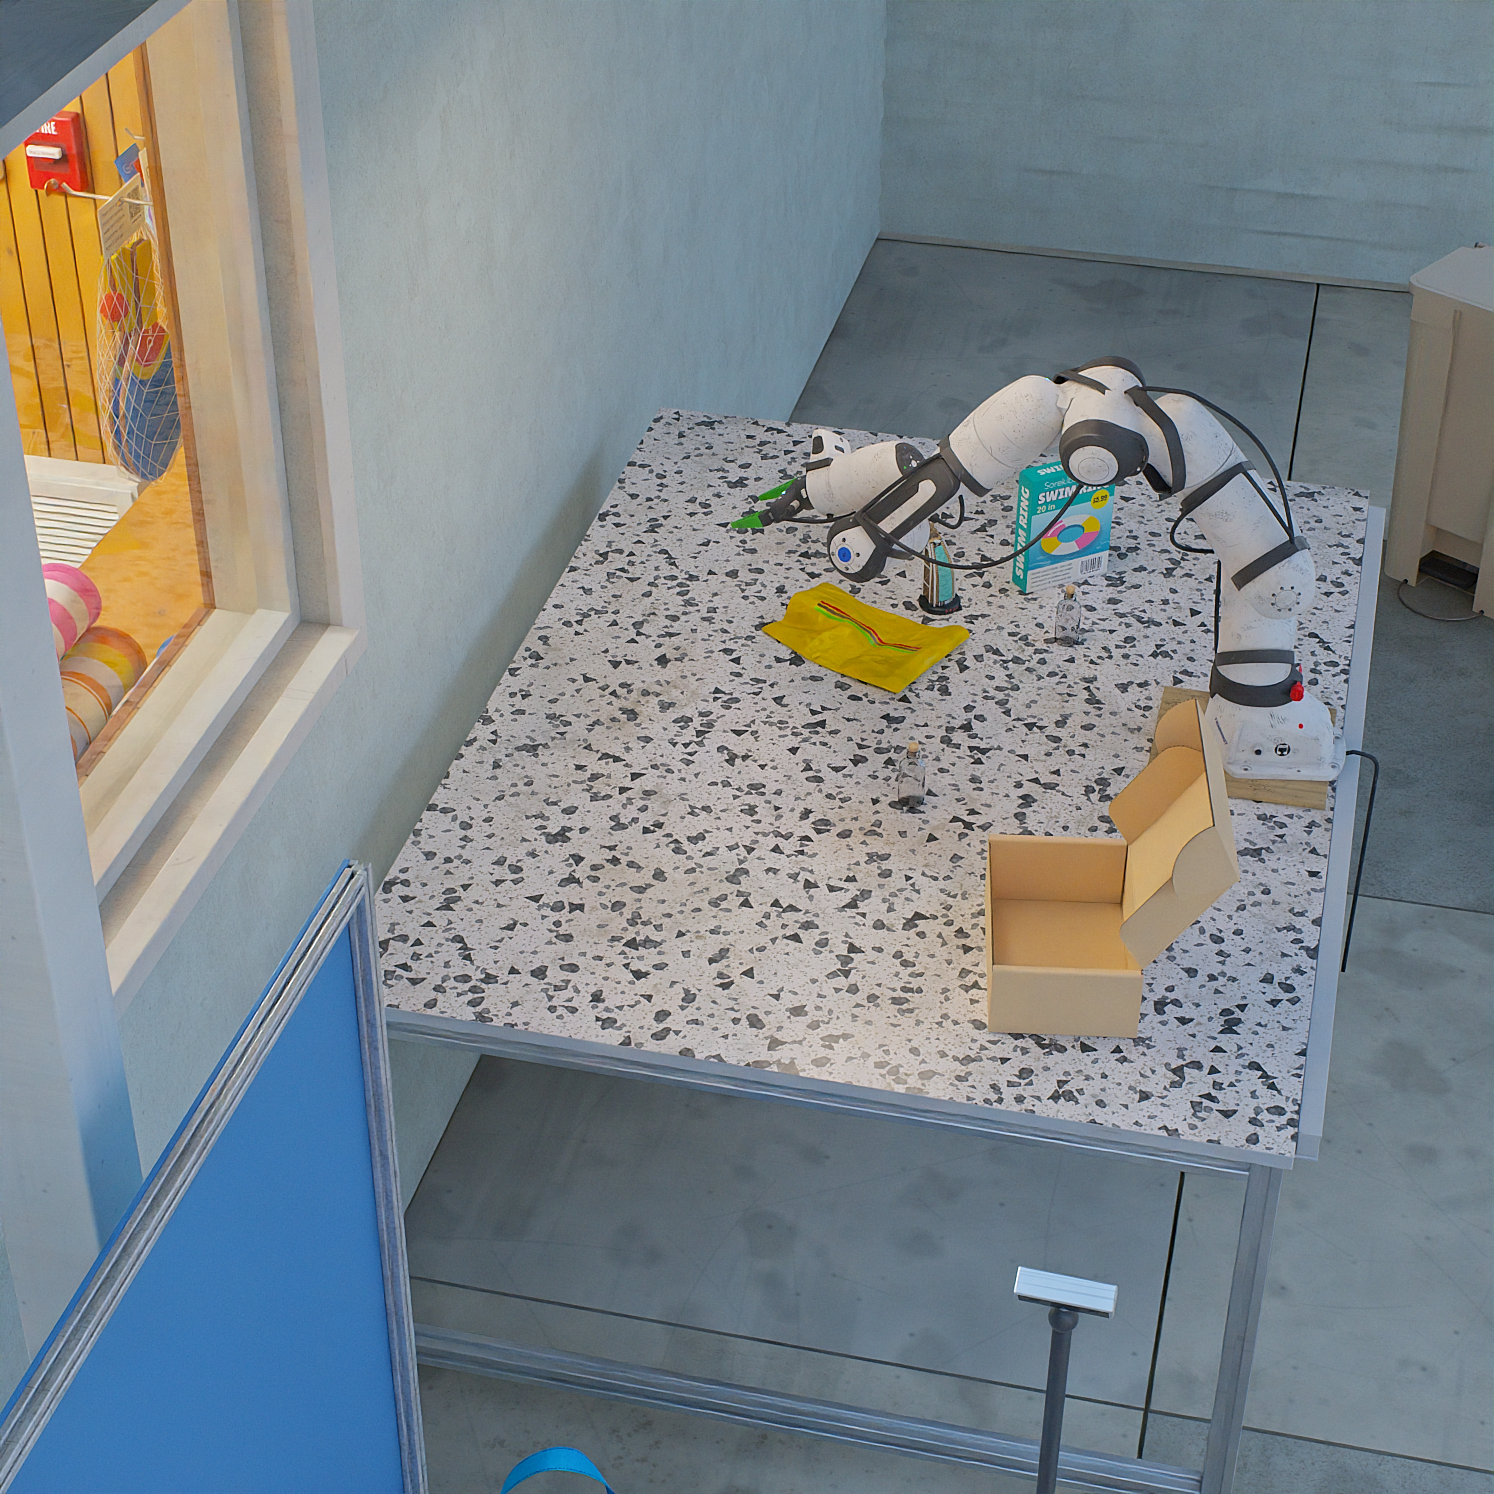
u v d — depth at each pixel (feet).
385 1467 9.213
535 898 12.580
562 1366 13.081
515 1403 13.843
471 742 13.628
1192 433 12.417
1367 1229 14.895
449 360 13.619
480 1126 15.548
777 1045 11.735
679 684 14.074
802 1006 11.950
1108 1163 15.319
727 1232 14.857
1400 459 20.076
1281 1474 13.487
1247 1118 11.365
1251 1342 11.858
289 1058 7.716
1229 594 13.138
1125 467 12.387
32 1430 6.217
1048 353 23.721
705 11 17.832
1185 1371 14.041
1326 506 15.642
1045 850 12.406
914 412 22.799
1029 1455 12.641
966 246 25.536
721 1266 14.646
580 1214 14.967
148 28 5.001
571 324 15.714
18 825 6.627
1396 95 23.773
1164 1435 13.690
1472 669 19.562
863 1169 15.270
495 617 15.057
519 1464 11.194
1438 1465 13.538
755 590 14.848
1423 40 23.466
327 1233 8.264
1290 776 13.325
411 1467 9.409
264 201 11.376
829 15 21.954
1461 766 18.556
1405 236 24.446
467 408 14.014
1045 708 13.903
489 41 13.492
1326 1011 11.952
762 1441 13.645
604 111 15.728
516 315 14.671
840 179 23.350
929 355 23.679
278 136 11.191
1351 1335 14.252
